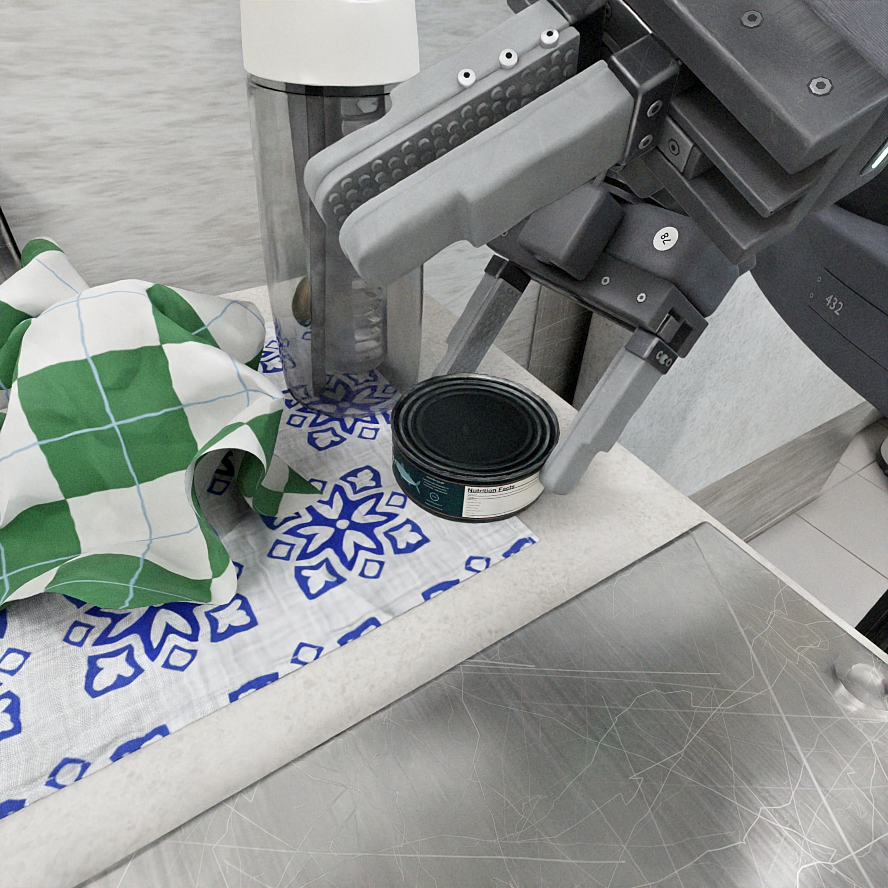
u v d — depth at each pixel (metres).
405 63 0.254
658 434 0.904
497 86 0.144
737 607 0.229
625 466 0.338
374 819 0.169
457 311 0.673
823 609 0.271
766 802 0.177
